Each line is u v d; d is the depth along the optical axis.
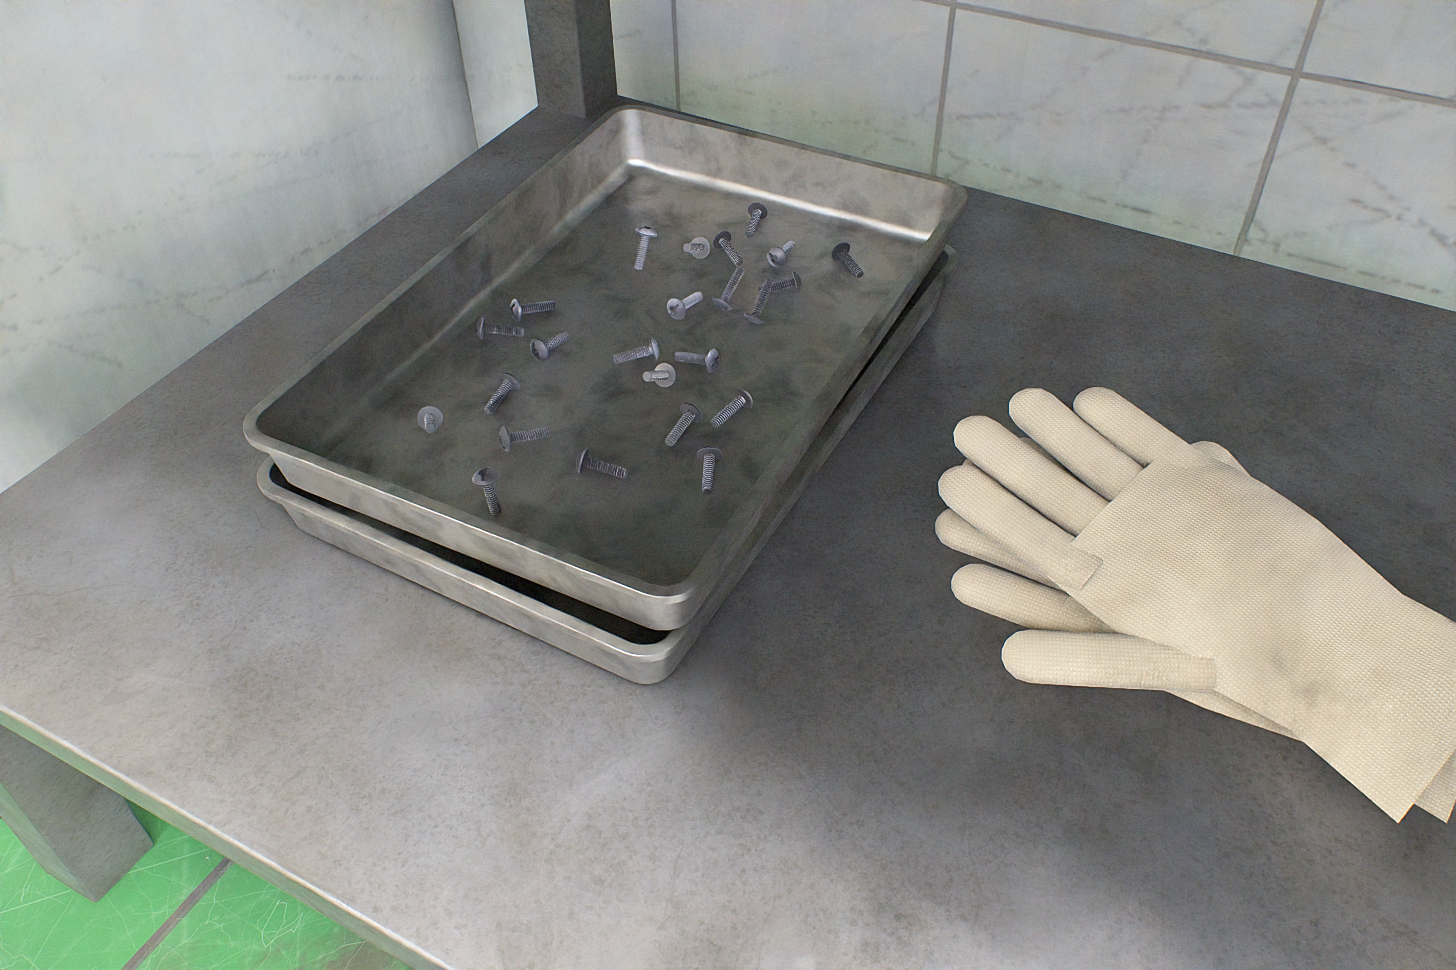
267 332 0.652
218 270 0.830
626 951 0.408
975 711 0.475
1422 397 0.605
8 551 0.541
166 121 0.756
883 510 0.553
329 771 0.459
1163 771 0.456
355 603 0.517
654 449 0.530
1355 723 0.452
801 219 0.659
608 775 0.456
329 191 0.896
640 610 0.447
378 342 0.551
